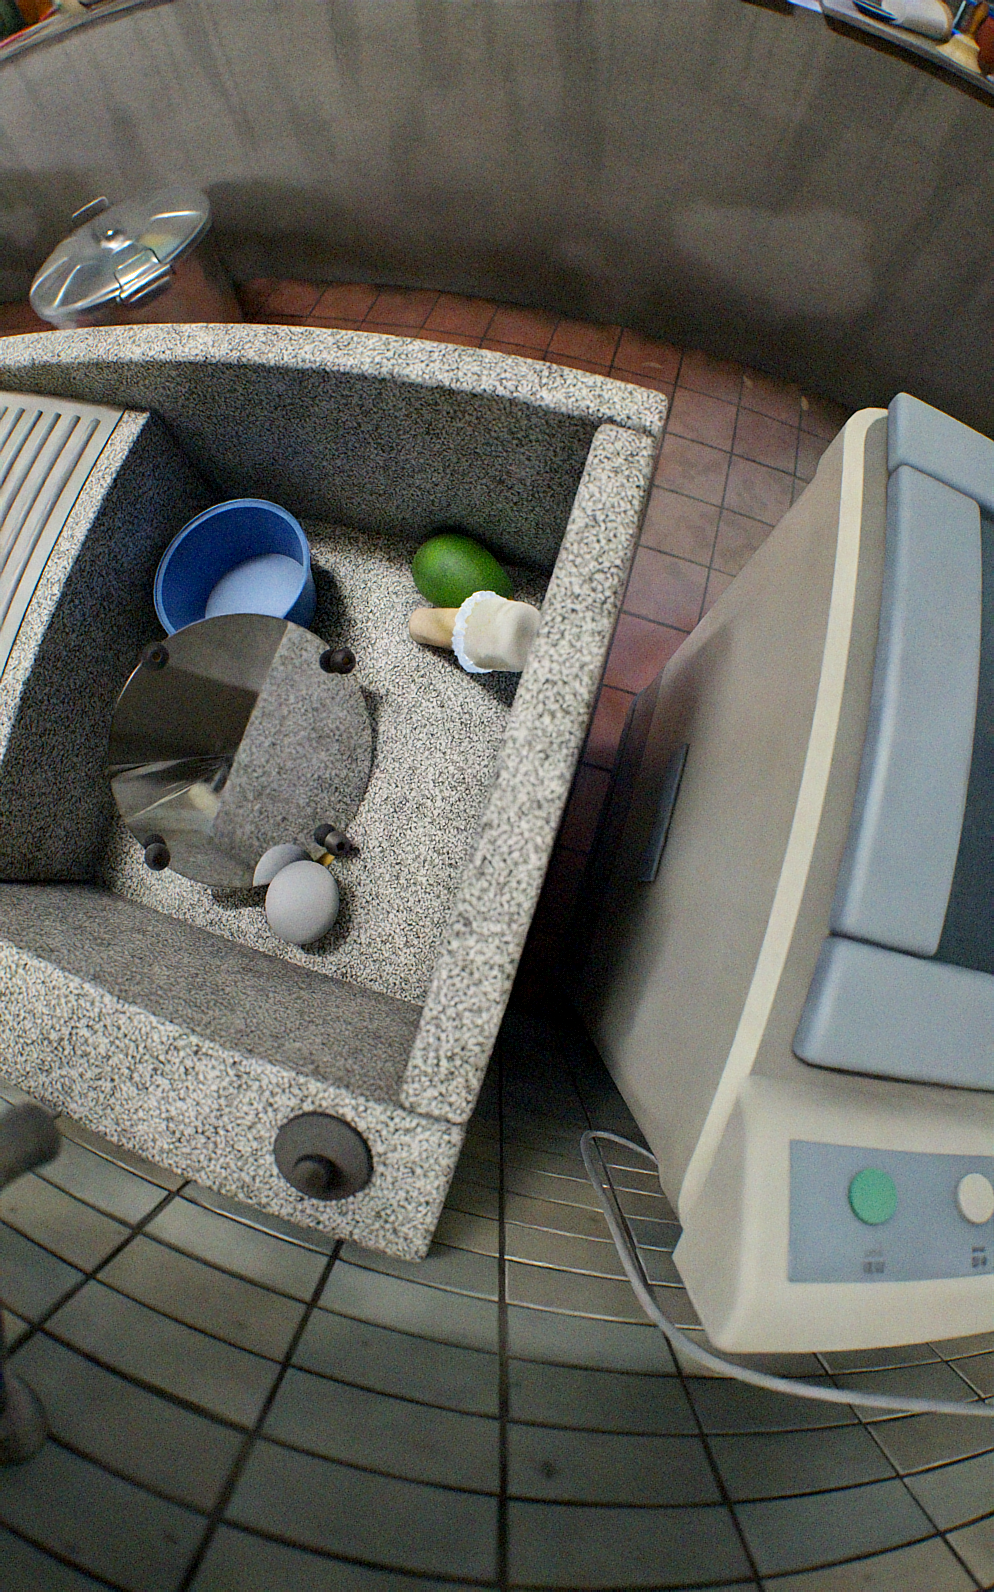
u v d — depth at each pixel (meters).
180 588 0.554
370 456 0.472
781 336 1.172
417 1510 0.135
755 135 0.681
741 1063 0.306
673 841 0.592
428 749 0.589
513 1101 0.666
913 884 0.287
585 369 1.298
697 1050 0.359
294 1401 0.181
